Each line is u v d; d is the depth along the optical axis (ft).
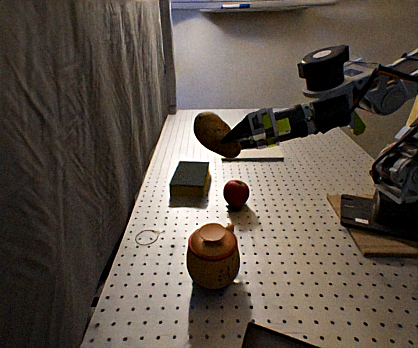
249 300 1.787
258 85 5.581
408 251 2.093
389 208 2.201
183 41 5.224
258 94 5.660
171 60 4.554
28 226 1.142
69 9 1.571
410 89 1.735
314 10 5.033
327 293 1.833
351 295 1.829
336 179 2.993
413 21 5.150
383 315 1.722
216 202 2.661
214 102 5.727
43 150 1.258
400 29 5.197
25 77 1.162
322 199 2.692
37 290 1.212
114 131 2.189
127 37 2.601
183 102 5.725
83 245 1.658
